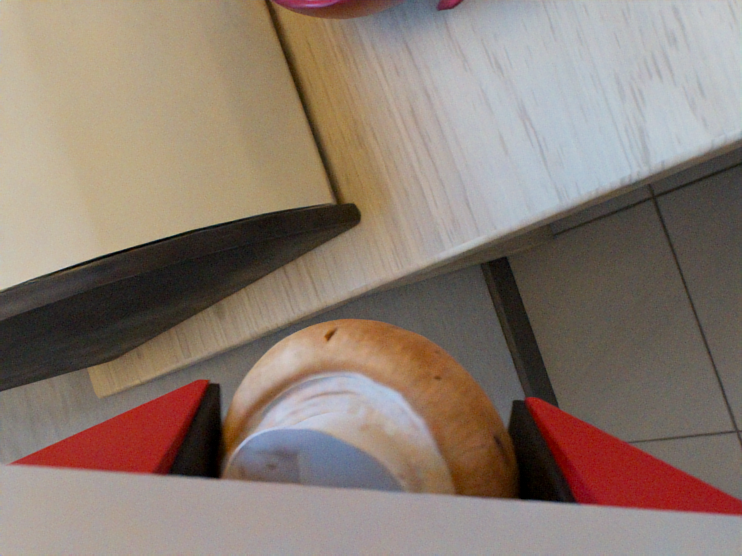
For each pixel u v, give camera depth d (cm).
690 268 80.2
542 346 97.2
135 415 9.0
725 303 78.3
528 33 19.0
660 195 81.0
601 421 93.0
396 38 22.3
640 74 17.1
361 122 24.2
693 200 78.4
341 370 8.9
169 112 22.0
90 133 21.1
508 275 96.7
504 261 97.0
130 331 32.7
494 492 8.2
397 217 24.0
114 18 21.8
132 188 21.2
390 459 8.0
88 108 21.2
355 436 8.0
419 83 22.0
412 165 23.0
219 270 24.5
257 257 24.6
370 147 24.2
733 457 81.4
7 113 20.9
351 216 24.7
